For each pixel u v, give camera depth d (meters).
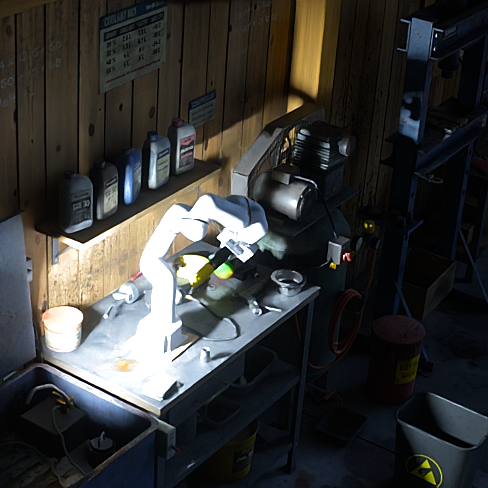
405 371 5.225
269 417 5.181
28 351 3.883
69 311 4.008
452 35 5.078
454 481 4.558
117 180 3.915
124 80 4.027
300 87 4.968
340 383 5.441
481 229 6.182
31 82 3.632
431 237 6.421
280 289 4.388
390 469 4.908
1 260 3.668
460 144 5.512
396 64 5.851
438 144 5.217
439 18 5.182
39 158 3.787
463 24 5.147
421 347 5.529
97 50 3.852
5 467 3.660
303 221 4.642
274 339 4.875
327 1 4.754
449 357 5.682
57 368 4.040
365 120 5.760
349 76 5.457
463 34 5.183
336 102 5.427
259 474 4.602
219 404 4.402
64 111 3.815
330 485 4.797
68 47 3.725
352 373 5.518
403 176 5.251
